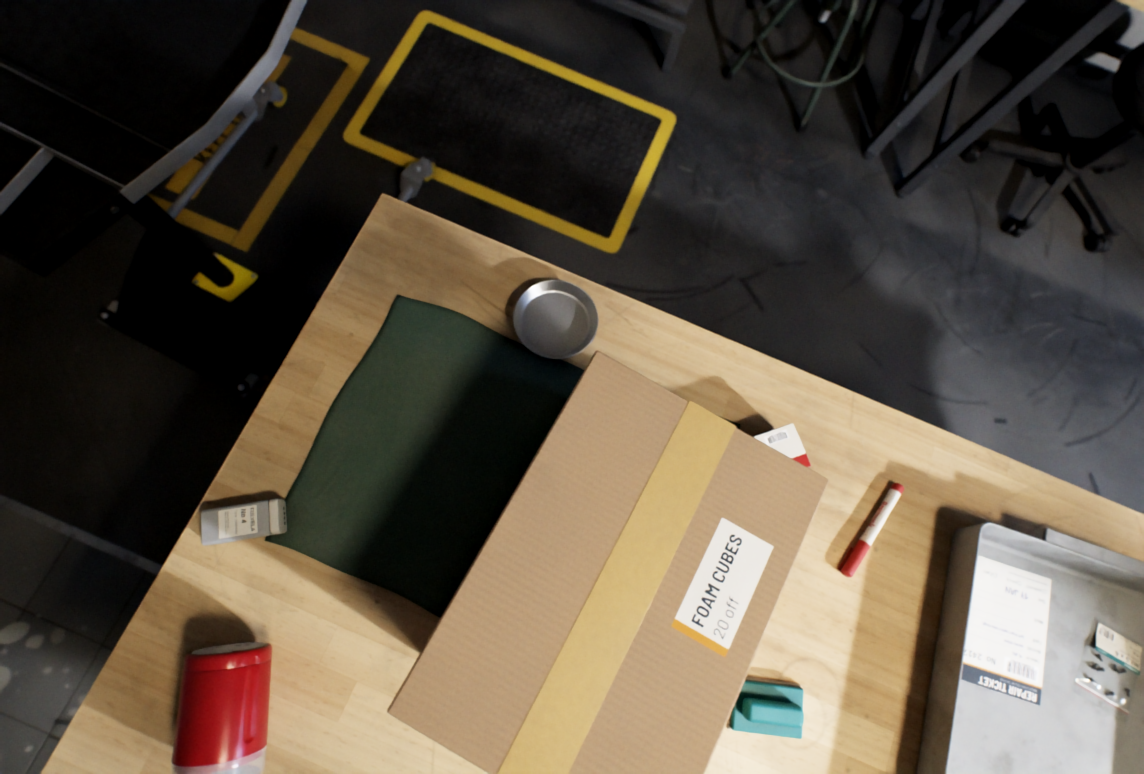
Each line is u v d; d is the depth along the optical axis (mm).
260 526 632
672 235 1763
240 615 633
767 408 744
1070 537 682
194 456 1487
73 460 1460
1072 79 2054
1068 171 1797
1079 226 1901
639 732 456
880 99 1958
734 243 1775
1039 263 1853
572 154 1798
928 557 715
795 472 518
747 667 475
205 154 1695
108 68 931
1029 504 743
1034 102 2013
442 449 694
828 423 747
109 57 936
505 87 1835
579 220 1742
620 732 454
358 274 741
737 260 1761
